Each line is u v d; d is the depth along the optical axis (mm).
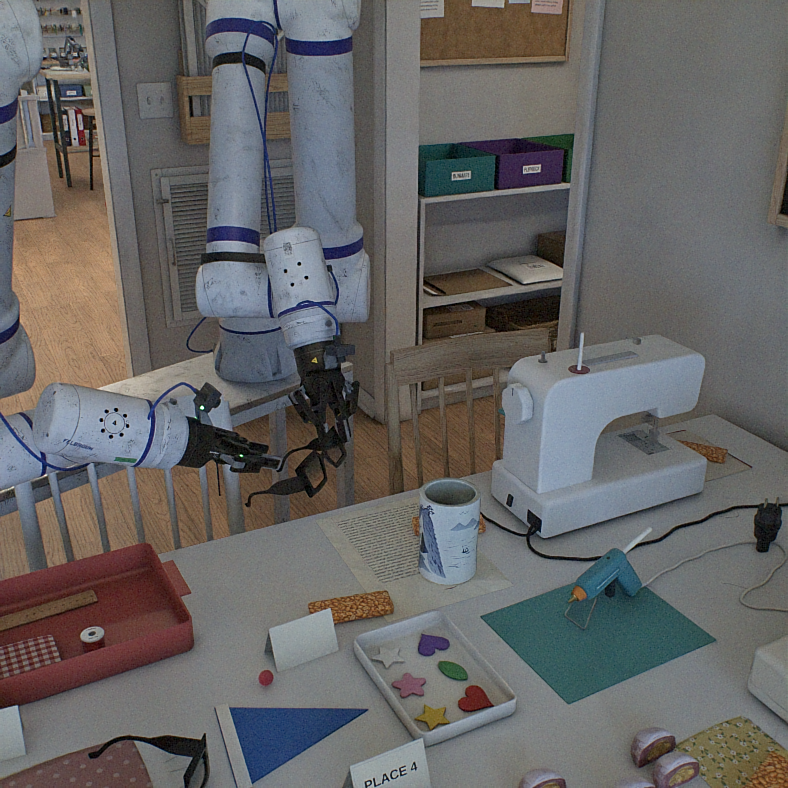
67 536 1638
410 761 1021
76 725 1118
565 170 3573
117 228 3229
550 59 3751
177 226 3317
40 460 1242
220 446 1378
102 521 1664
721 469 1717
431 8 3445
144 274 3341
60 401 1217
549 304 4212
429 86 3577
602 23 2066
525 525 1537
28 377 1646
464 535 1348
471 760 1071
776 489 1652
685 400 1552
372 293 3461
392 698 1134
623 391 1476
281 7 1685
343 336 3800
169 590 1321
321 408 1531
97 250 5865
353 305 1986
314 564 1430
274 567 1422
